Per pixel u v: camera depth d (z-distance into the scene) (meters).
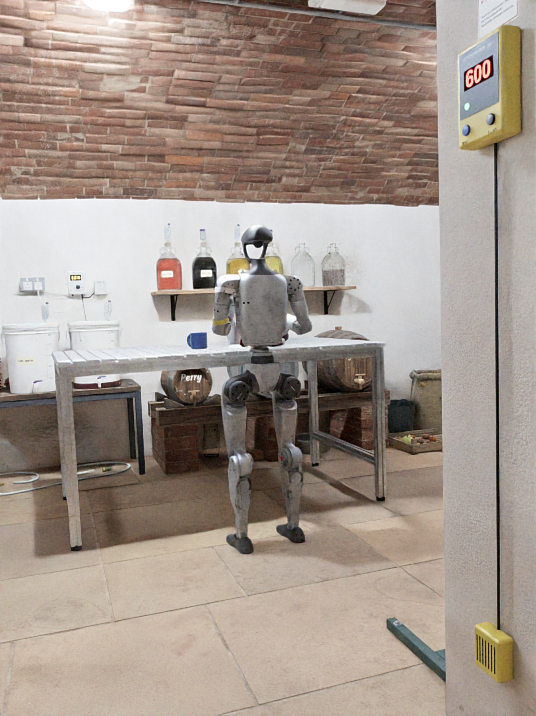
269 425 3.966
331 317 4.677
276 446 3.991
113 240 4.124
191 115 3.639
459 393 1.207
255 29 2.992
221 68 3.291
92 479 3.730
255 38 3.077
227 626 1.928
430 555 2.413
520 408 1.050
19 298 3.959
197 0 2.628
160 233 4.221
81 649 1.827
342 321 4.709
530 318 1.015
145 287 4.212
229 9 2.802
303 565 2.364
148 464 4.051
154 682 1.649
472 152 1.126
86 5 2.710
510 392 1.071
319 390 4.448
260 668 1.695
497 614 1.127
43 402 3.585
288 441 2.630
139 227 4.173
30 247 3.960
